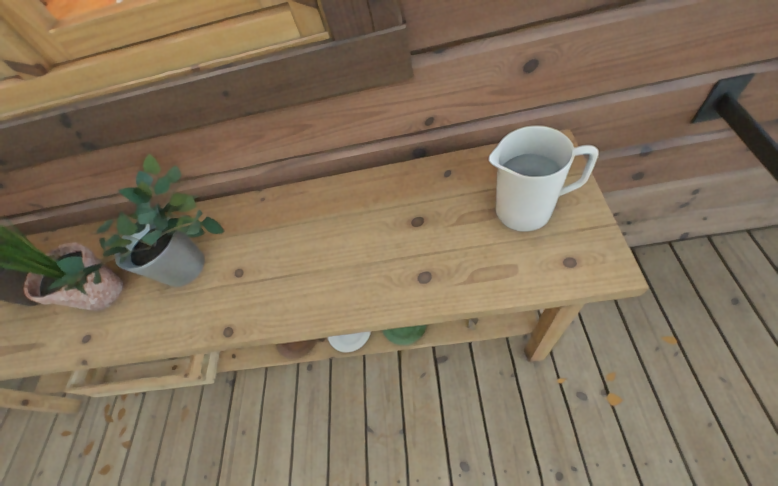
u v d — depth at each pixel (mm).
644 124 744
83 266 588
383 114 679
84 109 606
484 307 561
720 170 889
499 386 1064
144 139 691
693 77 669
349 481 1016
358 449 1053
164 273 648
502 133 739
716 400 942
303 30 540
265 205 775
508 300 559
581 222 603
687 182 930
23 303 740
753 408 918
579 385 1023
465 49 589
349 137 721
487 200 665
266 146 726
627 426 952
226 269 705
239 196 806
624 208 1003
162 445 1176
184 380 1023
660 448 914
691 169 878
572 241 589
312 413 1132
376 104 659
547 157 573
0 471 1243
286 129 694
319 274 655
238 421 1166
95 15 532
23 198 807
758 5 553
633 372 1013
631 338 1065
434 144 752
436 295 588
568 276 560
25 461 1244
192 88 587
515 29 572
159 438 1190
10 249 576
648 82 658
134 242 669
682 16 560
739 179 925
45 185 777
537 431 986
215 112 628
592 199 621
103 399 1307
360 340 1040
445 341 1004
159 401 1258
